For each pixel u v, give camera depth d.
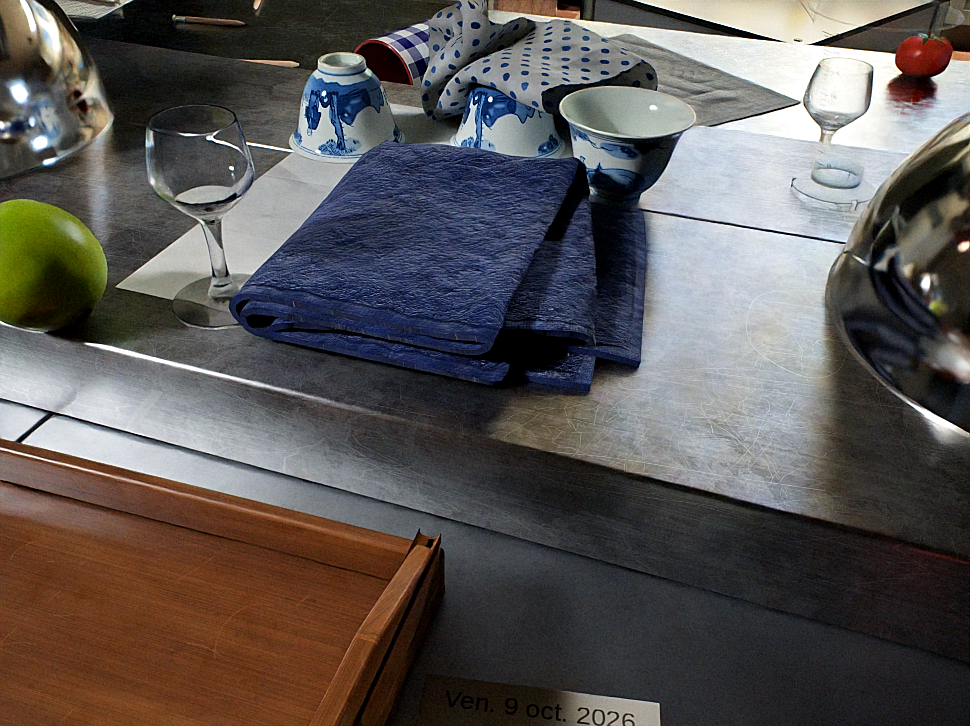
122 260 0.545
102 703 0.366
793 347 0.484
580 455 0.411
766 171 0.670
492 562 0.438
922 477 0.404
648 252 0.567
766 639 0.406
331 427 0.449
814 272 0.550
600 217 0.580
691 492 0.394
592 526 0.426
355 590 0.414
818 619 0.412
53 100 0.647
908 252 0.448
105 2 1.206
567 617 0.413
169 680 0.375
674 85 1.000
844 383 0.459
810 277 0.545
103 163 0.657
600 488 0.411
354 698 0.312
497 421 0.429
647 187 0.602
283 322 0.461
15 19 0.631
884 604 0.393
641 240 0.565
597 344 0.469
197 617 0.400
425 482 0.449
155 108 0.747
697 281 0.539
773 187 0.648
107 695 0.369
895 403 0.447
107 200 0.609
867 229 0.489
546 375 0.453
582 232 0.531
